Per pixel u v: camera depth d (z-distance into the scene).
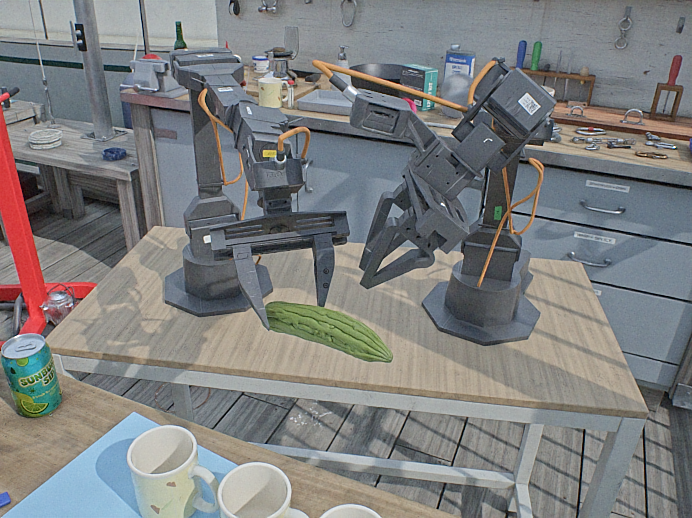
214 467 0.788
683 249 1.693
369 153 1.956
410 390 0.904
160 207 2.417
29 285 2.220
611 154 1.669
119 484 0.758
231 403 2.012
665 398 2.085
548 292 1.161
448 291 1.075
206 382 0.957
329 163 2.032
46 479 0.763
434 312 1.072
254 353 0.966
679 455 1.845
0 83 4.824
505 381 0.920
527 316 1.067
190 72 0.848
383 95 0.506
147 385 2.081
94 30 2.616
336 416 1.972
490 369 0.945
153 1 4.430
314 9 2.461
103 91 2.745
